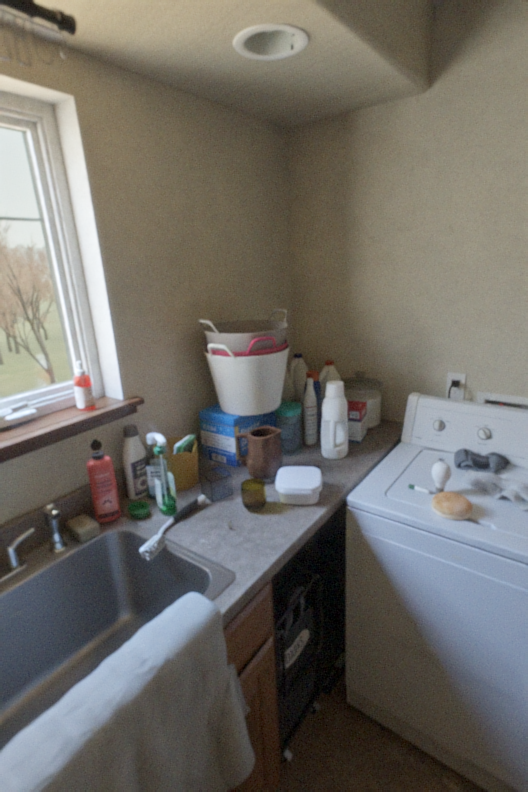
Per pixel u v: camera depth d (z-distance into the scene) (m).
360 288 1.937
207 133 1.570
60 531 1.223
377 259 1.858
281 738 1.490
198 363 1.695
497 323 1.659
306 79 1.413
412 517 1.285
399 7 1.303
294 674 1.511
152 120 1.381
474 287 1.671
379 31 1.227
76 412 1.342
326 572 2.033
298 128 1.908
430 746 1.497
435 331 1.798
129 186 1.346
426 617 1.344
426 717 1.452
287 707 1.529
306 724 1.643
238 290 1.826
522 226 1.534
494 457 1.539
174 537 1.251
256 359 1.501
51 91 1.140
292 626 1.641
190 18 1.031
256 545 1.200
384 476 1.521
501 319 1.647
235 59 1.248
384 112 1.693
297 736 1.605
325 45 1.192
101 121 1.248
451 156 1.602
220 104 1.601
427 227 1.710
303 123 1.883
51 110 1.233
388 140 1.710
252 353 1.499
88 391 1.340
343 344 2.061
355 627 1.532
